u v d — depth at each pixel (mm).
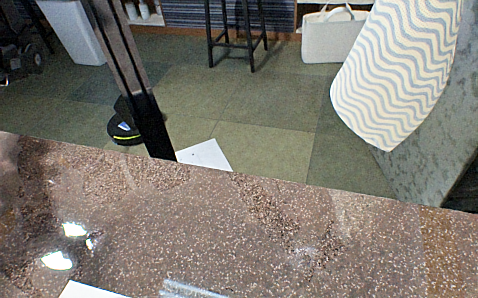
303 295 293
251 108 1955
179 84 2221
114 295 279
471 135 874
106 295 280
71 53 2484
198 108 2000
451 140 959
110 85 2288
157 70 2387
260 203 371
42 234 365
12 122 2058
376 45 323
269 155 1654
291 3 2329
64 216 381
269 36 2572
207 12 2062
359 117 376
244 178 401
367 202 360
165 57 2526
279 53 2420
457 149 938
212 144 1067
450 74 924
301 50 2425
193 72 2323
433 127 1038
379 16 312
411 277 297
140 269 325
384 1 304
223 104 2009
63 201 398
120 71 602
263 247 331
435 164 1055
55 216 382
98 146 1817
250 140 1748
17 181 430
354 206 358
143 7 2816
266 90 2081
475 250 310
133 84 621
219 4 2494
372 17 322
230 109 1965
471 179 997
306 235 337
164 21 2749
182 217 366
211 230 351
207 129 1846
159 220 366
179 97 2106
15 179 433
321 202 365
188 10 2608
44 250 350
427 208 348
